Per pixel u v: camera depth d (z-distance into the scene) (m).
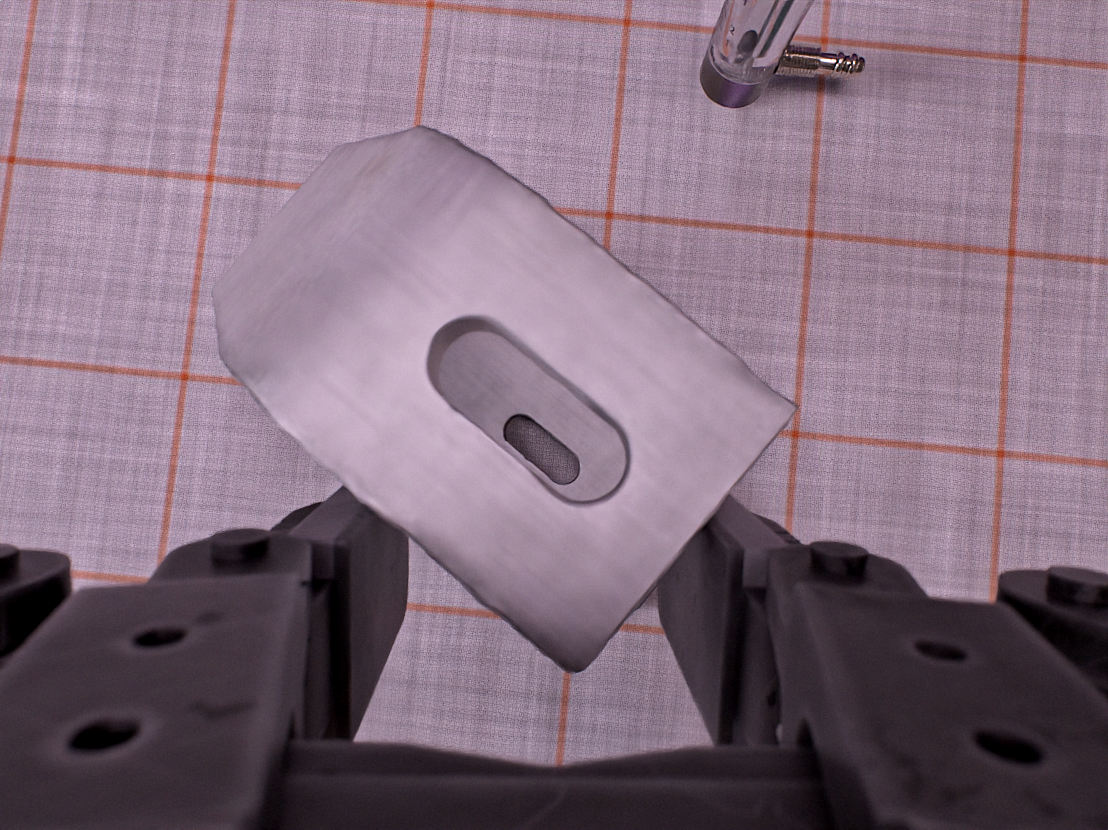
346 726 0.077
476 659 0.231
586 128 0.242
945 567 0.232
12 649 0.057
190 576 0.060
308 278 0.092
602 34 0.244
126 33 0.244
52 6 0.245
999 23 0.244
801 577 0.064
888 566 0.068
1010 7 0.244
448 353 0.229
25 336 0.237
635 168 0.241
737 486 0.234
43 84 0.243
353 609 0.077
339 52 0.244
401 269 0.087
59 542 0.233
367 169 0.104
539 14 0.244
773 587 0.064
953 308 0.238
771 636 0.068
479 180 0.088
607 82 0.243
